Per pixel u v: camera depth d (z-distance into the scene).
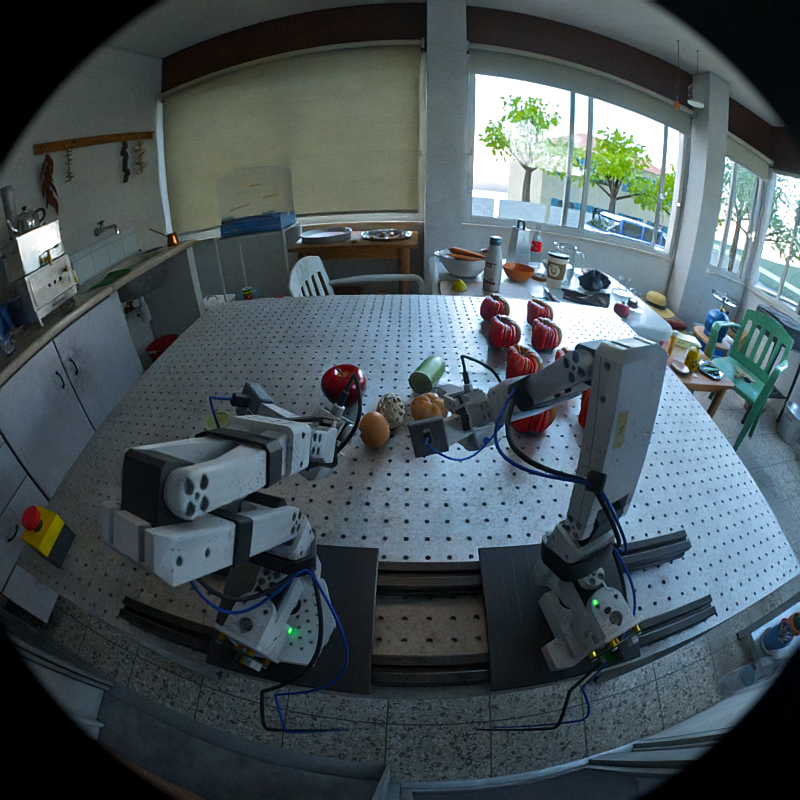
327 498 0.444
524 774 0.509
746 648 0.608
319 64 1.428
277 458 0.198
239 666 0.229
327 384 0.552
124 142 1.236
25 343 0.730
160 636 0.250
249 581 0.306
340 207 2.046
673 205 1.881
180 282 1.866
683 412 0.583
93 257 1.356
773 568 0.267
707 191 1.520
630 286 2.278
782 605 0.512
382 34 1.319
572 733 0.597
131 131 1.296
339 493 0.452
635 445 0.198
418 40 1.304
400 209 2.052
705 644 0.704
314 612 0.274
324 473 0.336
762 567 0.277
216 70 1.370
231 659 0.188
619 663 0.221
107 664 0.633
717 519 0.369
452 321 0.873
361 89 1.558
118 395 1.269
